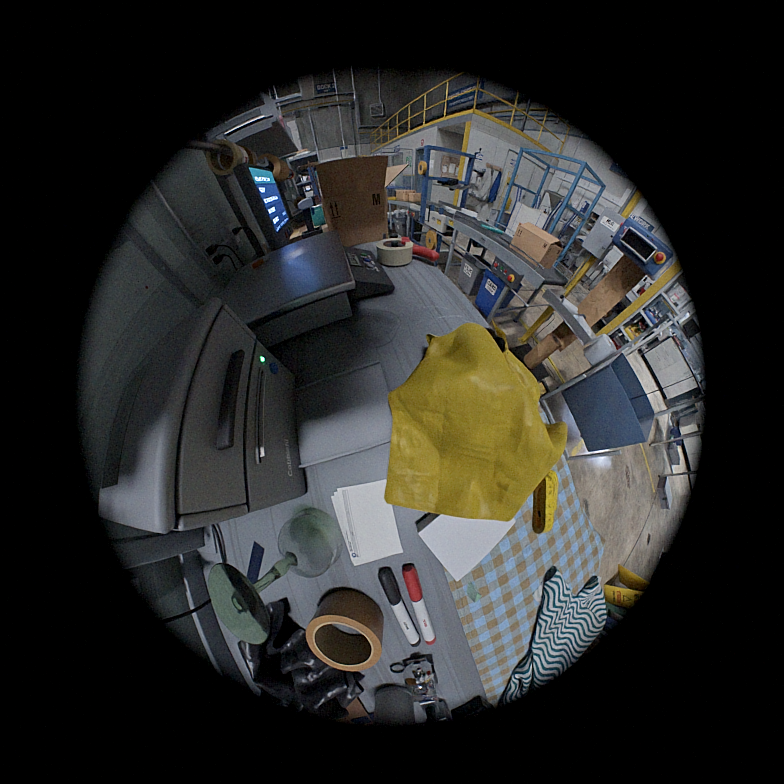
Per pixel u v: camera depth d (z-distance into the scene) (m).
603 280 0.471
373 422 0.222
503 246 0.911
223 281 0.391
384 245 0.402
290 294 0.221
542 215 1.348
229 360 0.116
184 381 0.066
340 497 0.191
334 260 0.263
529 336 1.317
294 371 0.276
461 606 0.121
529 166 1.513
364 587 0.142
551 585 0.100
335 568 0.153
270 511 0.181
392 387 0.256
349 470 0.208
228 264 0.409
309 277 0.240
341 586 0.142
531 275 0.784
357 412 0.229
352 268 0.315
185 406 0.066
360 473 0.206
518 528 0.159
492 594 0.123
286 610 0.116
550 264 0.779
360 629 0.089
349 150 4.799
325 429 0.220
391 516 0.181
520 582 0.123
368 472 0.207
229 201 0.292
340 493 0.194
